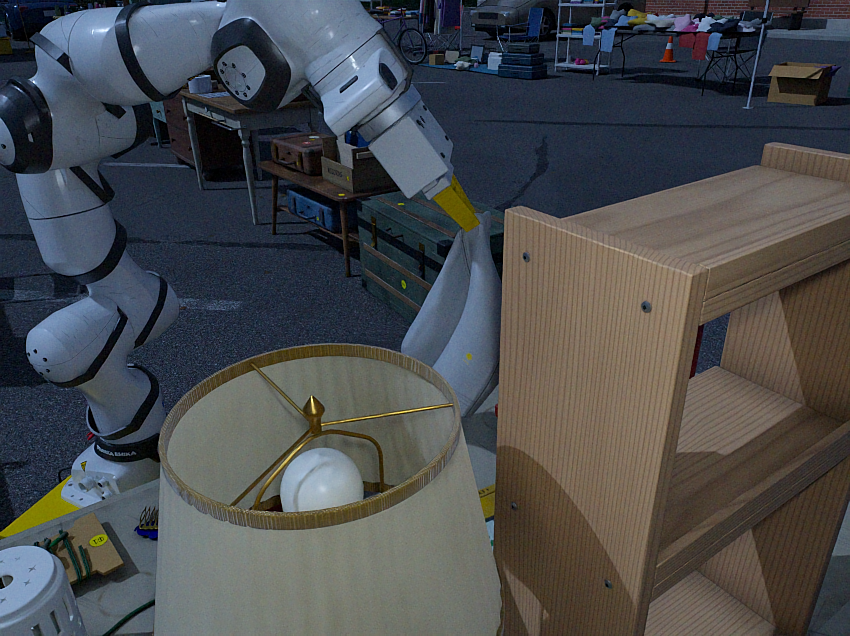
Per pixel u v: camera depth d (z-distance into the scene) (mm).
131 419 1118
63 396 2643
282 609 369
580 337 443
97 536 917
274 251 4034
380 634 383
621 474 447
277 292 3496
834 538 693
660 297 382
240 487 569
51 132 857
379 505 365
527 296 476
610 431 444
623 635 491
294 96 699
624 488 448
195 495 368
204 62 819
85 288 3586
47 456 2307
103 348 1027
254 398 526
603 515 473
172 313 1152
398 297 3188
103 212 1014
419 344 764
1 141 839
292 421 560
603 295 417
